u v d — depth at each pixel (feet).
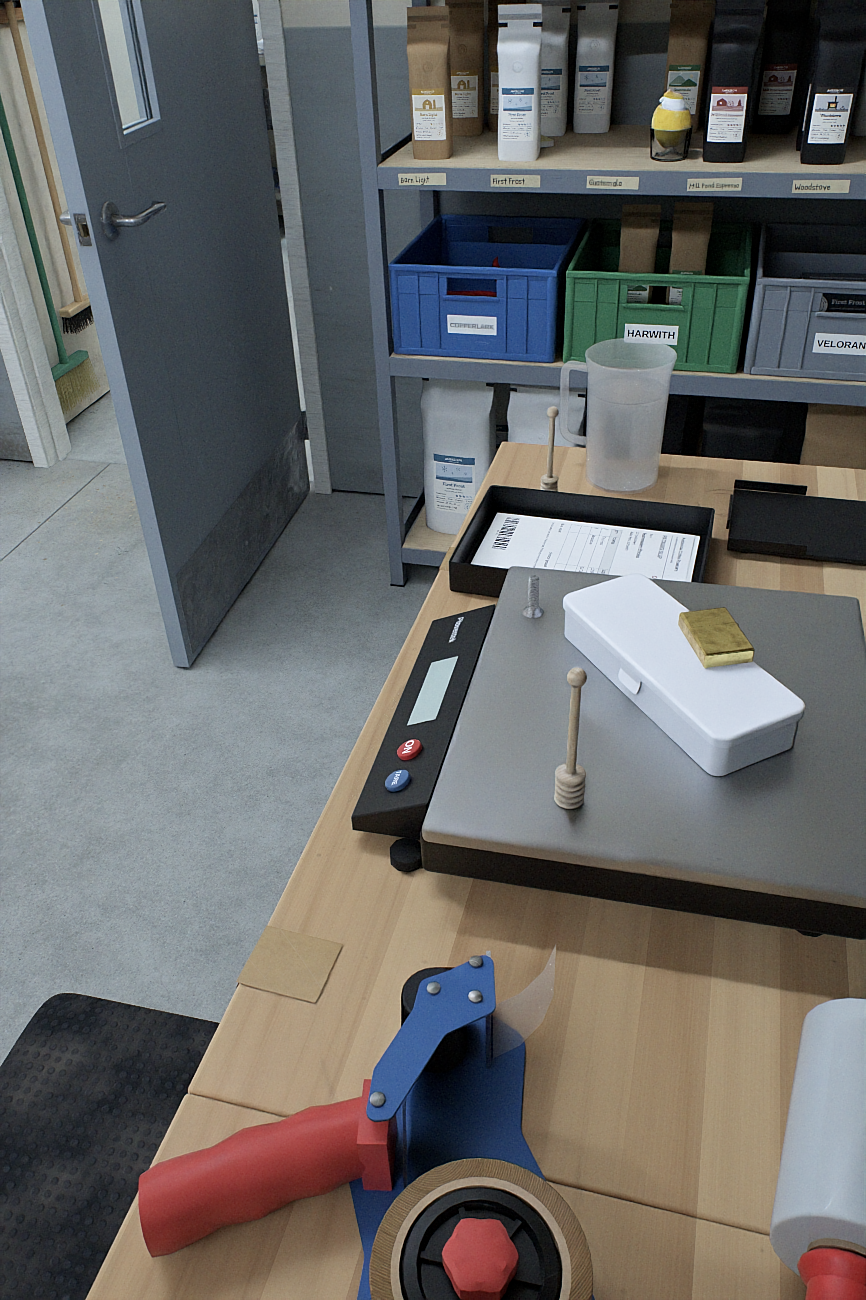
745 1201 1.824
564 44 7.179
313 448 10.090
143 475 7.093
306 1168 1.770
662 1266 1.744
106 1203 4.762
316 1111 1.837
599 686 2.647
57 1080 5.270
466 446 8.310
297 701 7.720
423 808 2.430
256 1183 1.748
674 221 7.554
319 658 8.143
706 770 2.373
